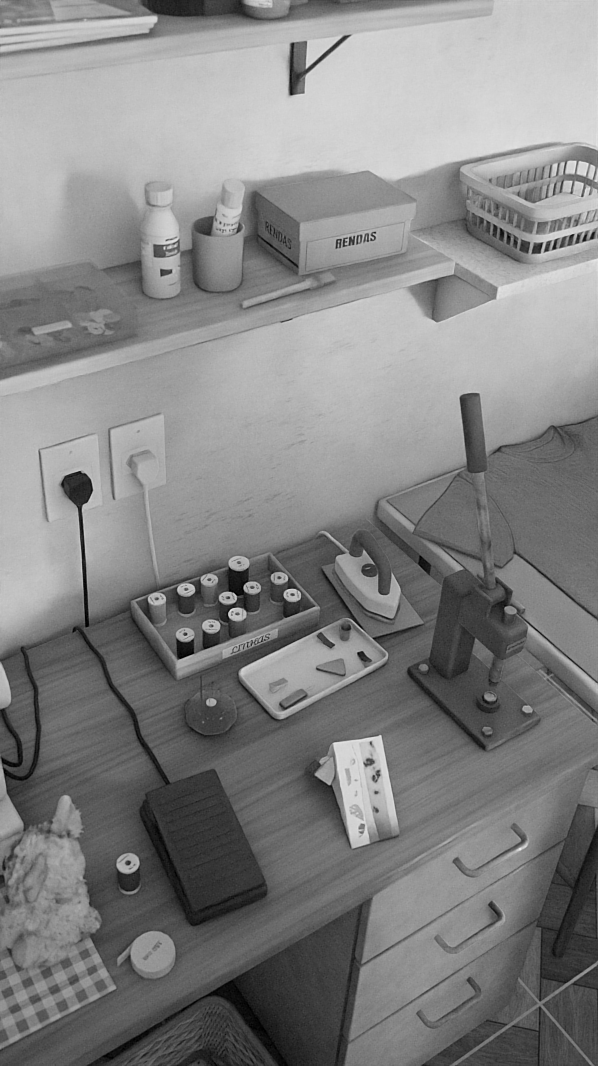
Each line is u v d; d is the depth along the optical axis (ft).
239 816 4.400
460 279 5.332
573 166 5.588
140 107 4.073
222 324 4.058
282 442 5.504
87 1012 3.742
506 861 4.946
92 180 4.127
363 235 4.439
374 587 5.301
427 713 4.880
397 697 4.946
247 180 4.519
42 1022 3.697
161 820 4.140
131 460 4.942
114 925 4.000
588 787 7.700
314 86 4.450
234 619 5.056
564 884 7.077
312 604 5.237
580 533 5.958
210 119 4.265
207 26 3.435
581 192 5.678
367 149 4.781
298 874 4.205
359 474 5.989
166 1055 5.819
